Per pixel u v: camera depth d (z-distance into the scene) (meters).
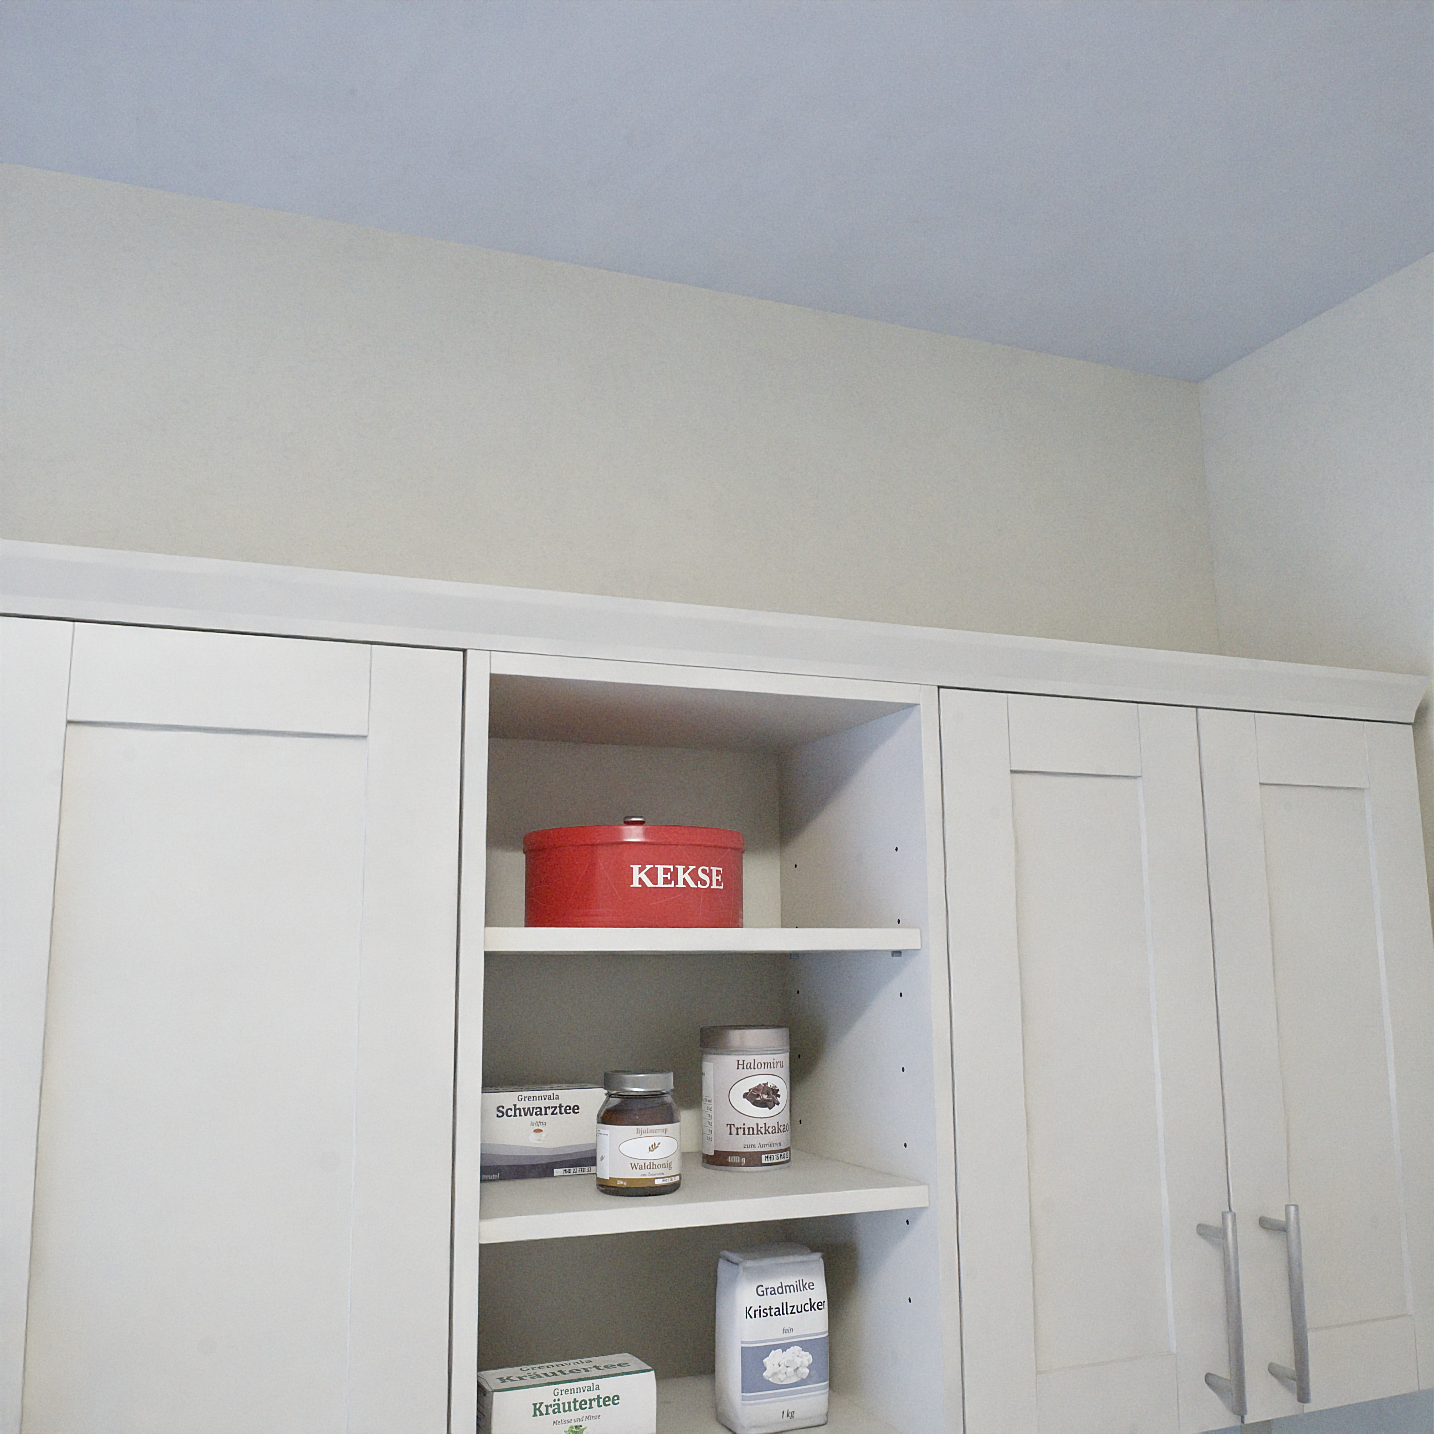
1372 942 1.380
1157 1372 1.192
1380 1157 1.337
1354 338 1.608
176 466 1.331
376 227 1.449
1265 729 1.363
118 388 1.322
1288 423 1.699
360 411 1.410
